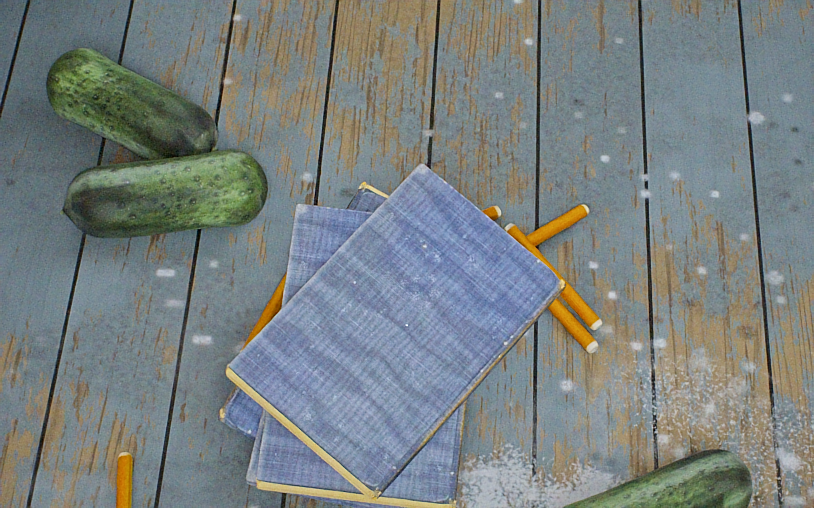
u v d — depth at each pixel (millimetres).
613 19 1398
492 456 1154
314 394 1087
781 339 1220
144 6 1383
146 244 1244
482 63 1363
